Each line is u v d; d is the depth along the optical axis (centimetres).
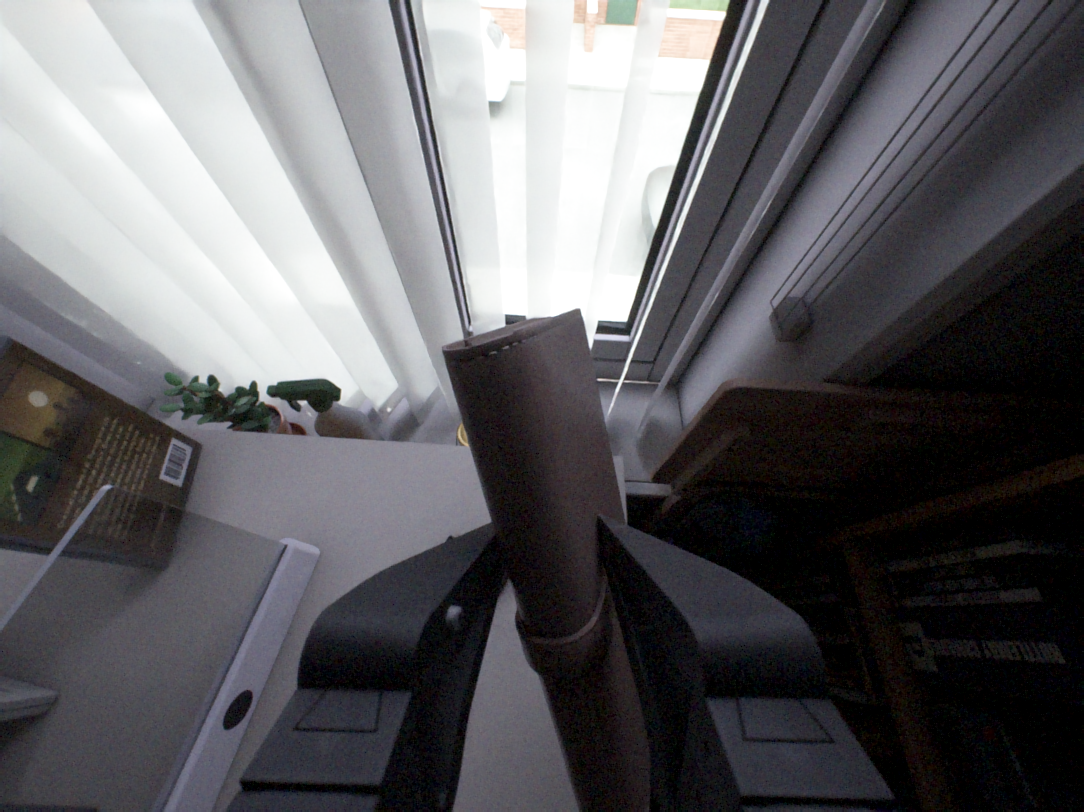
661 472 66.0
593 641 11.3
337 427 67.9
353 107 32.8
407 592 7.5
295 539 38.7
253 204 42.0
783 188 50.9
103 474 32.3
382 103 35.3
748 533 61.7
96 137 39.4
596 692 11.9
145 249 46.4
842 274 42.2
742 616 6.5
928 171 29.8
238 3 28.9
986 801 41.6
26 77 34.2
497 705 32.4
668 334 77.3
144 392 84.4
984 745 42.8
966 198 29.9
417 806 6.4
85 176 39.7
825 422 47.9
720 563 62.1
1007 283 32.2
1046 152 25.2
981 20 26.7
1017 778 41.5
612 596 11.9
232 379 78.1
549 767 30.5
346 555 38.0
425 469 42.8
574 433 12.5
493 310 58.8
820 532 104.9
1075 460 34.6
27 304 58.6
